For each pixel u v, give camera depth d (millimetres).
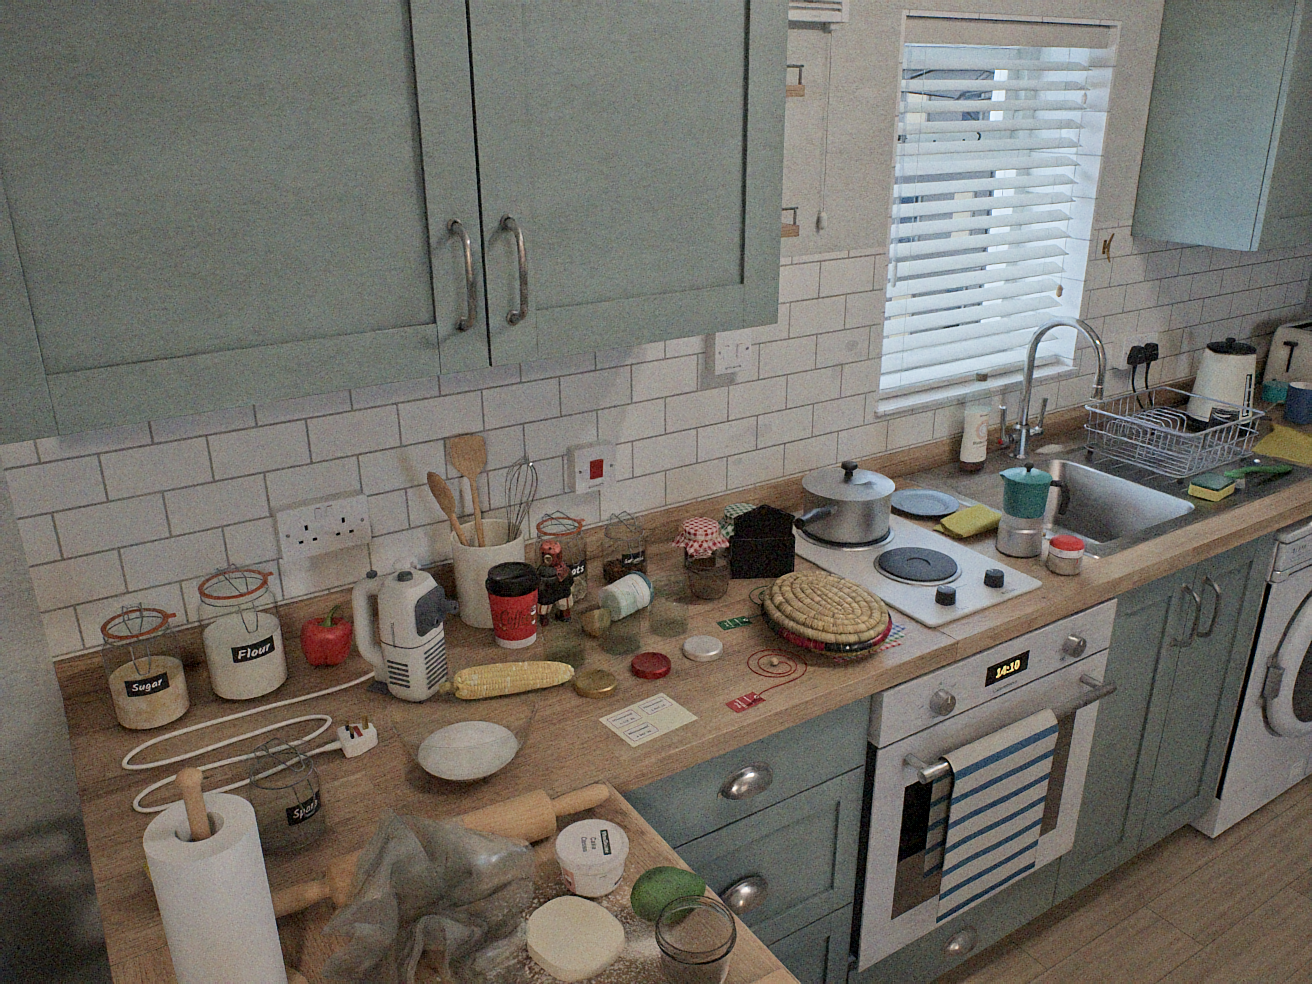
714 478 2119
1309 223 2432
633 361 1926
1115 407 2777
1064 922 2315
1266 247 2361
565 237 1419
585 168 1403
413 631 1483
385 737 1452
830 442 2264
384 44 1215
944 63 2196
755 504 2180
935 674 1683
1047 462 2492
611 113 1398
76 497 1485
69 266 1113
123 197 1120
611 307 1483
